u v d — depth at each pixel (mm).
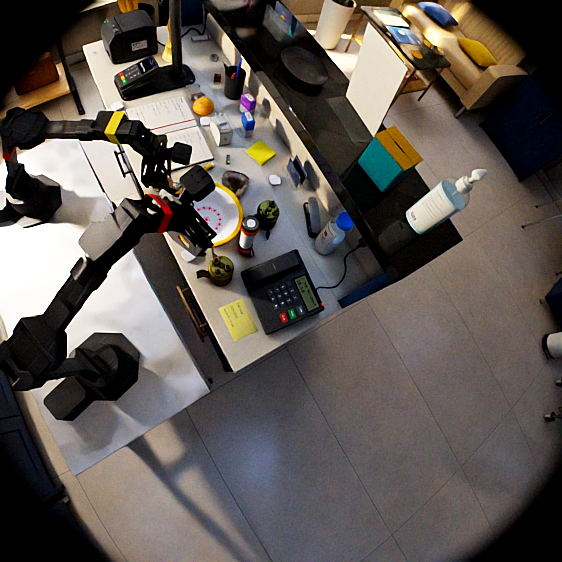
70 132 617
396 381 1705
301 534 1345
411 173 722
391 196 681
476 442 1713
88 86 1798
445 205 566
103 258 441
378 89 619
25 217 909
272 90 719
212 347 1517
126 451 1282
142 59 1030
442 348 1847
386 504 1481
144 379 875
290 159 973
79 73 1813
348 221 807
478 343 1930
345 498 1446
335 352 1668
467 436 1710
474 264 2129
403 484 1534
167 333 930
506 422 1808
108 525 1160
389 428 1612
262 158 1003
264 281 837
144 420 841
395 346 1770
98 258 432
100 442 792
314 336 1666
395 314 1835
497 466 1699
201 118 996
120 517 1186
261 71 720
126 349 879
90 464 767
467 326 1947
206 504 1294
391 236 646
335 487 1452
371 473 1515
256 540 1292
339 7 2098
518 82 2386
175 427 1366
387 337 1775
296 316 828
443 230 691
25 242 896
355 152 696
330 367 1636
